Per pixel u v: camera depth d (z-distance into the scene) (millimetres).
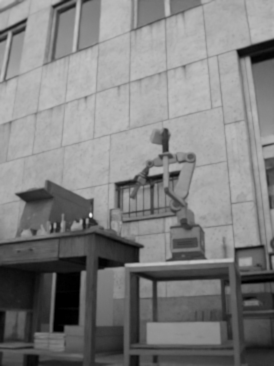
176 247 1994
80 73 7071
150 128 5894
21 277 2430
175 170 5450
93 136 6415
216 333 1710
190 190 5237
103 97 6587
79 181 6243
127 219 5532
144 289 5096
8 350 1887
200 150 5359
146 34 6582
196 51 5945
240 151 5065
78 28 7783
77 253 1878
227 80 5508
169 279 2288
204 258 1977
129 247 2156
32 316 2451
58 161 6616
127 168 5863
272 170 8742
